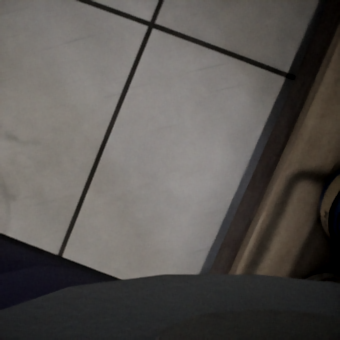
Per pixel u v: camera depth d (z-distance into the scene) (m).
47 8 0.927
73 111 0.966
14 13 0.923
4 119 0.957
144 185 1.005
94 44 0.947
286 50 0.981
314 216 0.936
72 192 0.995
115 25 0.944
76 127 0.972
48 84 0.953
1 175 0.976
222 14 0.957
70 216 1.003
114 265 1.030
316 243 0.947
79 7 0.932
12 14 0.923
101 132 0.978
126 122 0.979
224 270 0.967
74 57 0.948
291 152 0.910
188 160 1.004
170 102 0.979
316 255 0.951
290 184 0.920
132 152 0.991
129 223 1.017
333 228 0.897
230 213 1.032
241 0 0.955
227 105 0.990
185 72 0.971
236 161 1.013
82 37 0.942
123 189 1.003
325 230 0.913
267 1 0.960
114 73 0.960
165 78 0.970
